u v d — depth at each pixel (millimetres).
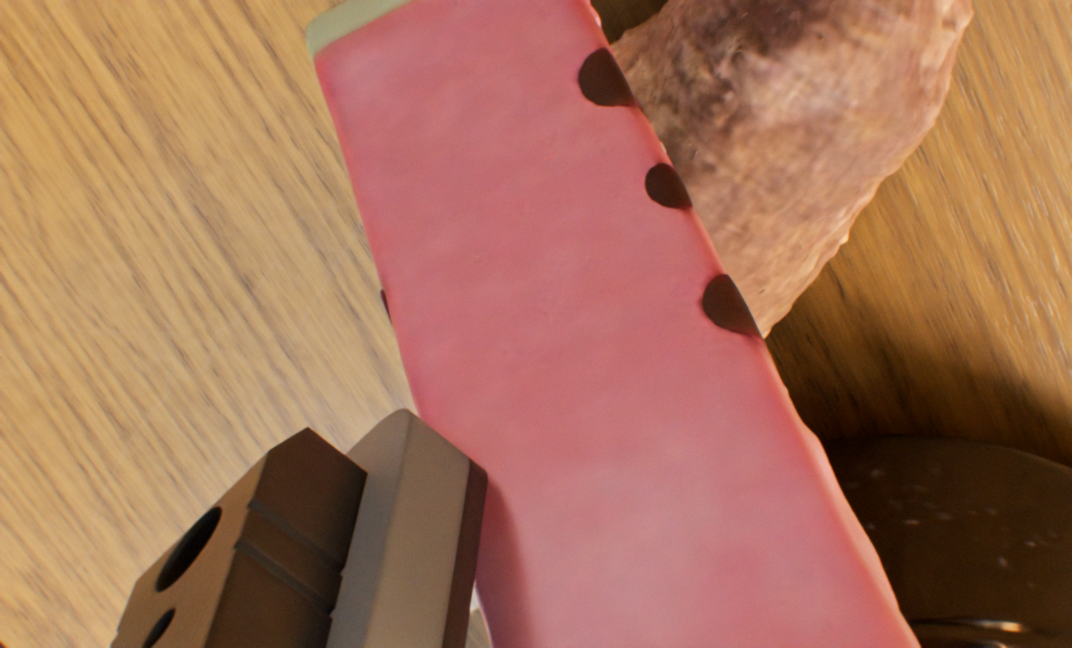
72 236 290
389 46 157
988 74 258
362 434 309
